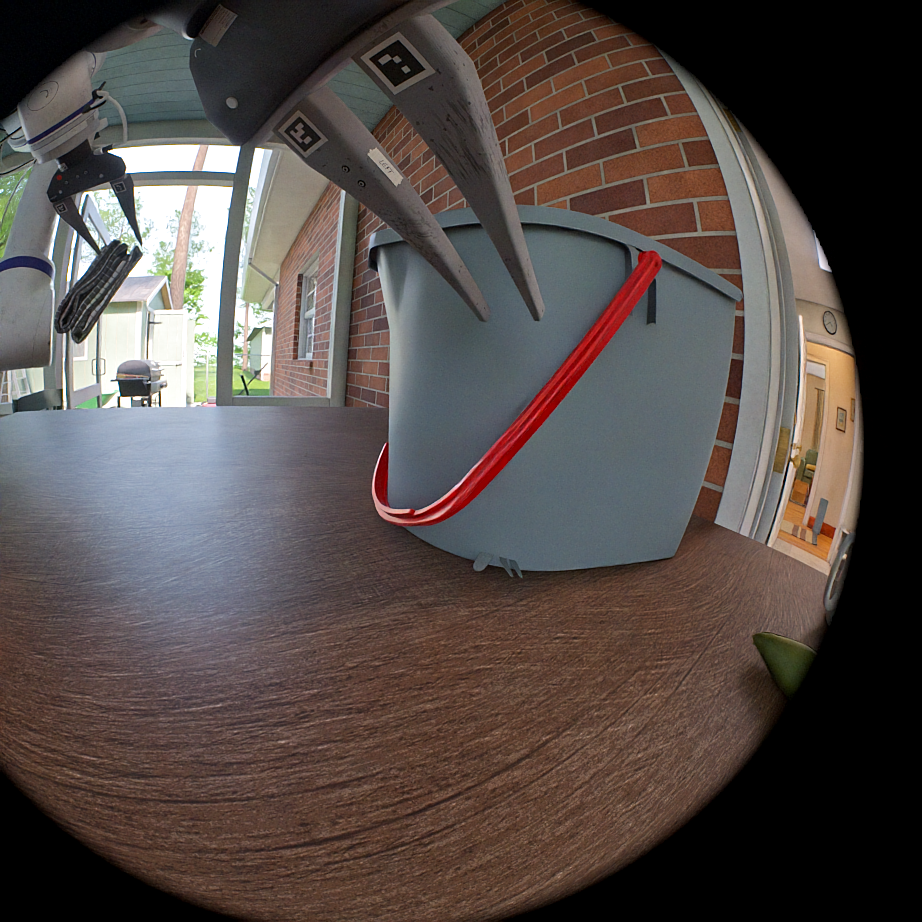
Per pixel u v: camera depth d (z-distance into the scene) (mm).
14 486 299
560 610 205
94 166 272
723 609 172
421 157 1137
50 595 161
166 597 192
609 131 437
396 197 124
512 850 61
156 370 3583
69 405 1562
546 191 645
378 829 76
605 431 222
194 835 60
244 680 143
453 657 169
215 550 257
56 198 286
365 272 1729
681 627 167
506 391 231
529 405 206
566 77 462
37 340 445
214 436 641
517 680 150
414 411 290
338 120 99
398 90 74
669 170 356
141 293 5081
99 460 436
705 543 283
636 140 390
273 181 2381
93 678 117
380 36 56
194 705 122
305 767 102
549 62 479
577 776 88
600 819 63
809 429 3565
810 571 165
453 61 59
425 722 128
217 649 159
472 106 72
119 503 312
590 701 128
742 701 84
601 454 227
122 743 89
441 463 273
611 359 209
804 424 3709
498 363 229
